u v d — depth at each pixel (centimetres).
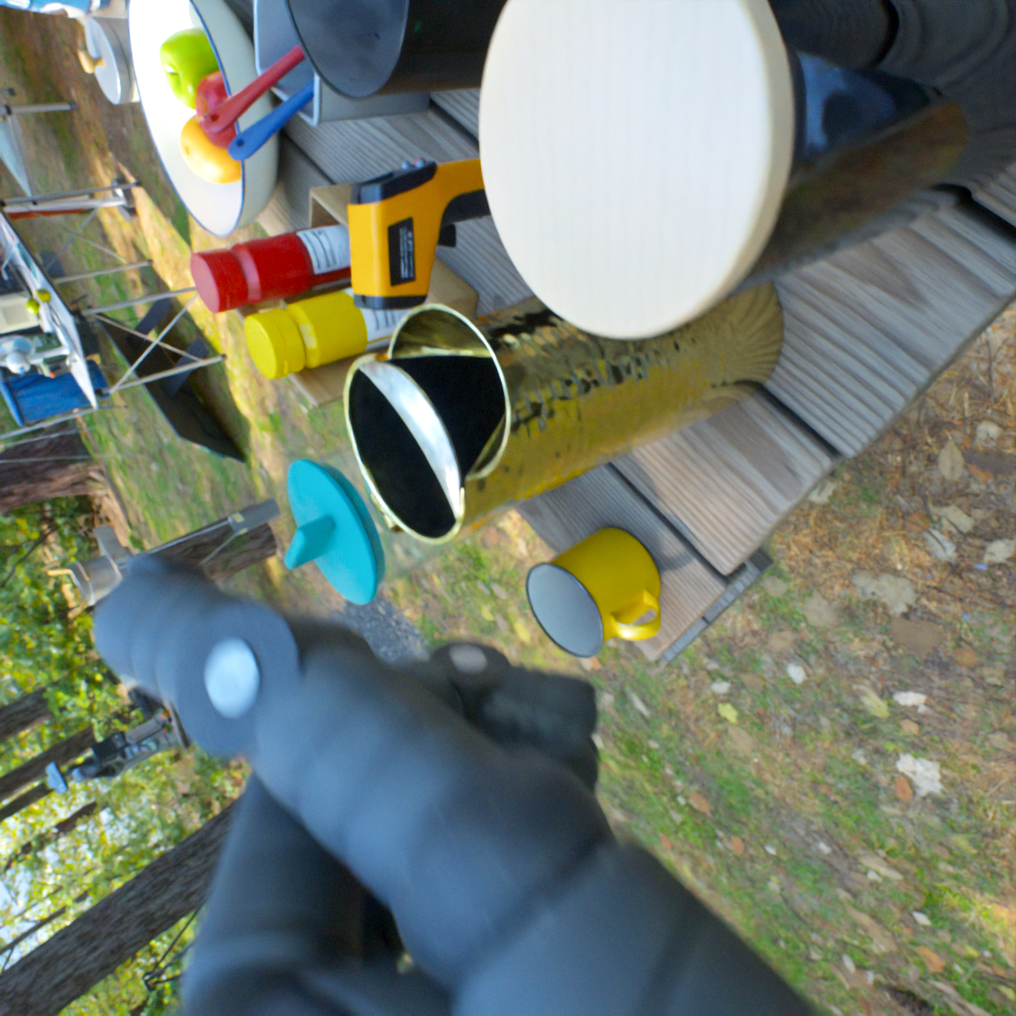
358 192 42.4
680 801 202.0
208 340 348.1
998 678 118.0
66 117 375.3
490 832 6.1
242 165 68.9
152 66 79.8
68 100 361.3
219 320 325.2
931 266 34.8
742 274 18.5
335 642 8.3
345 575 52.6
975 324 34.4
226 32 65.2
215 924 7.0
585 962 5.4
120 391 550.4
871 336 38.3
